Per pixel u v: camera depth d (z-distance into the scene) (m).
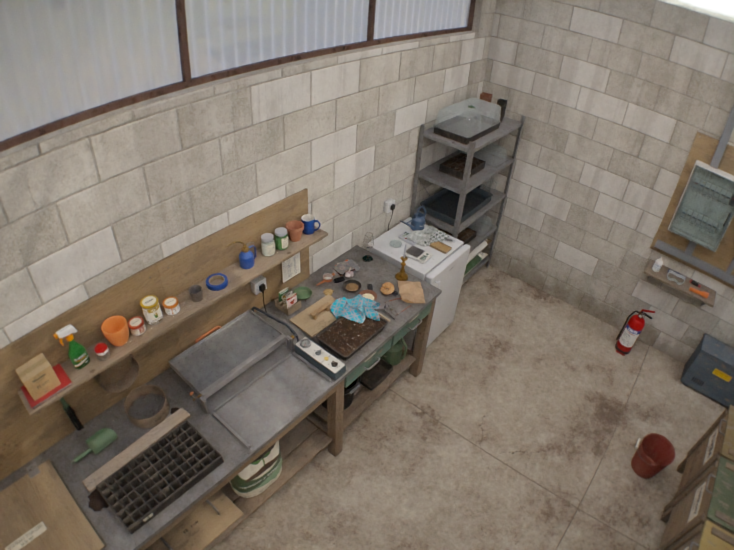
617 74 3.164
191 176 2.066
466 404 3.419
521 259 4.534
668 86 2.952
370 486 2.862
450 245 3.541
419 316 3.029
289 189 2.635
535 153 3.932
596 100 3.370
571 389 3.562
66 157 1.547
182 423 2.112
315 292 3.011
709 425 3.259
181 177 2.024
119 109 1.687
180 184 2.036
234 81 2.011
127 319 2.079
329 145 2.733
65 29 1.398
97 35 1.519
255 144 2.286
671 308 3.694
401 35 2.905
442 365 3.712
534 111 3.756
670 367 3.771
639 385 3.605
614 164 3.513
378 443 3.121
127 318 2.077
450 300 3.738
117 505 1.753
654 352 3.915
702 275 3.385
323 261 3.221
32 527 1.609
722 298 3.336
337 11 2.430
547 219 4.149
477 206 3.881
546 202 4.079
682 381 3.590
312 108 2.482
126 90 1.725
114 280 1.960
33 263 1.608
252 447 2.105
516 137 3.980
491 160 3.950
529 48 3.516
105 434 2.049
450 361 3.750
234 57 2.057
